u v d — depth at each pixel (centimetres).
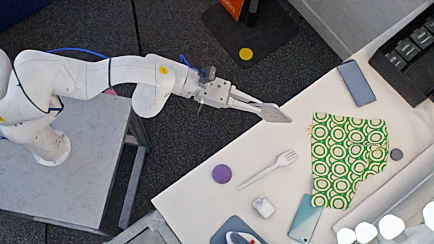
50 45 233.7
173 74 100.7
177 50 235.1
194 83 109.4
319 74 233.5
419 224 91.4
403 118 147.4
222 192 138.2
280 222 136.0
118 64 96.4
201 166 140.4
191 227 134.8
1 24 225.9
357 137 144.5
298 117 146.3
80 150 152.1
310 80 232.4
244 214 136.4
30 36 234.9
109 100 157.8
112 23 238.7
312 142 143.8
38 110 91.1
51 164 149.3
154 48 235.0
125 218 194.9
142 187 213.0
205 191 138.1
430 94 139.9
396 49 152.3
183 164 217.0
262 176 140.1
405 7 176.4
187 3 243.7
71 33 236.1
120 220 194.6
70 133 153.8
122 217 195.0
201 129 222.6
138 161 202.6
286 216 136.6
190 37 237.6
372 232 103.1
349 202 137.5
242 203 137.4
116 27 238.0
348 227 134.2
